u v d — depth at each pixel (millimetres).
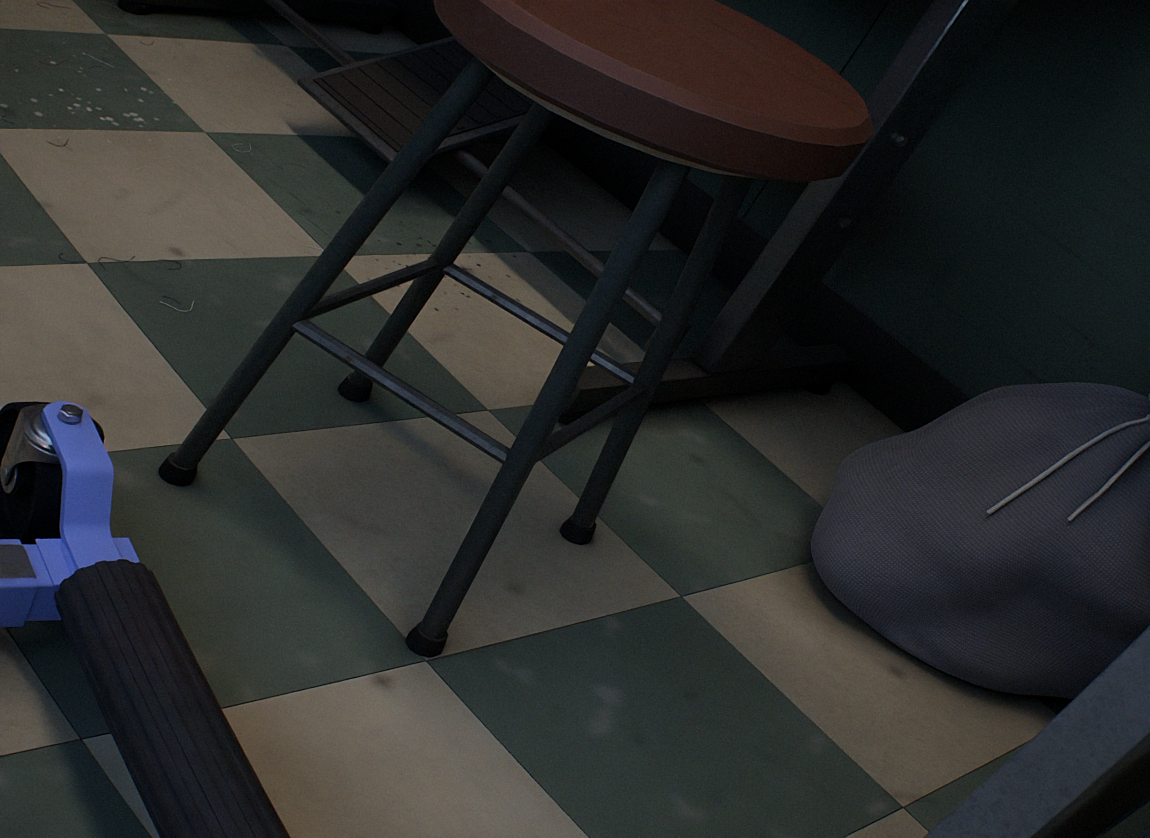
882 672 1449
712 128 971
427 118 1099
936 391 1899
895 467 1489
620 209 2195
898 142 1566
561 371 1104
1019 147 1785
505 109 1916
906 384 1928
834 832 1216
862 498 1495
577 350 1095
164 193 1699
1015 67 1774
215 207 1718
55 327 1392
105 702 917
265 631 1163
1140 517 1368
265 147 1907
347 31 2405
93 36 2003
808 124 1007
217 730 898
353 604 1233
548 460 1541
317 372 1510
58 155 1676
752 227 2066
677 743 1242
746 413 1803
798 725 1326
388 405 1510
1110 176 1709
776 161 1003
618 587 1401
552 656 1278
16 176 1599
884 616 1471
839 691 1394
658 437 1670
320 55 2264
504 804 1103
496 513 1156
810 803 1238
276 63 2168
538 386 1661
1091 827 979
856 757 1317
